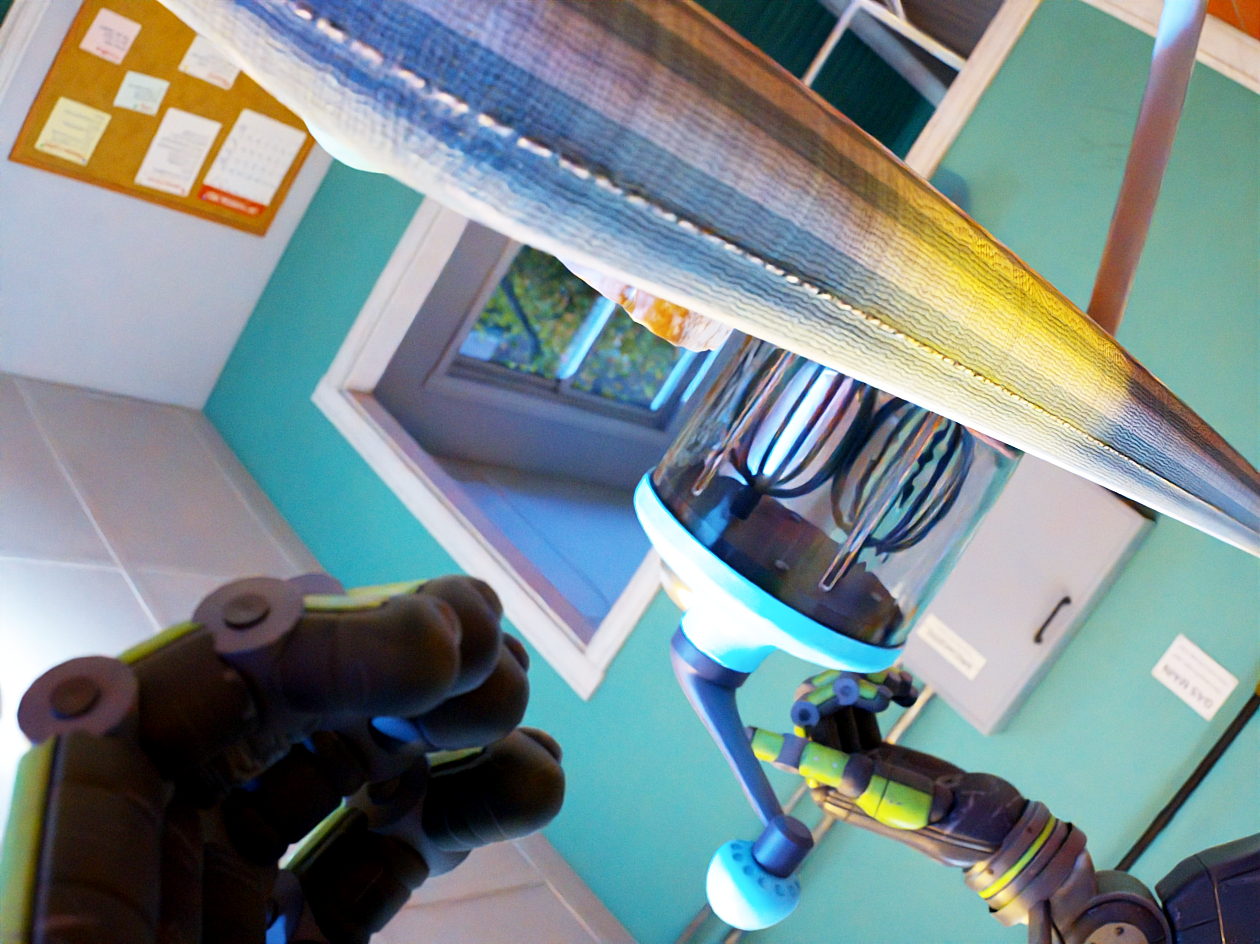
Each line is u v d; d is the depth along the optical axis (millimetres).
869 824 647
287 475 4139
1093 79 2696
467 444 5561
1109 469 311
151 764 118
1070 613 2491
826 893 2836
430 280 4001
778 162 151
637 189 137
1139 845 2368
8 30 3173
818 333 182
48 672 122
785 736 646
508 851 3179
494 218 135
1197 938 596
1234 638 2379
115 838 106
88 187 3660
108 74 3469
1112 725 2507
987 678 2579
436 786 168
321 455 4049
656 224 143
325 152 4185
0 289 3646
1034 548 2556
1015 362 228
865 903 2775
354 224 4106
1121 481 327
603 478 6385
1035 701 2615
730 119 142
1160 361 2545
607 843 3211
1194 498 388
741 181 148
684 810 3091
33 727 116
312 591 151
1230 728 2297
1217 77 2519
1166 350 2539
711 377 6481
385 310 3956
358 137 128
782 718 2968
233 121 3861
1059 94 2743
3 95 3268
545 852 3268
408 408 5189
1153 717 2457
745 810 2992
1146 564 2512
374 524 3861
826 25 5426
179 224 3968
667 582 736
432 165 129
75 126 3494
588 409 6030
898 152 6366
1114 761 2492
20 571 2987
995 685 2566
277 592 132
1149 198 748
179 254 4035
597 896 3207
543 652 3390
